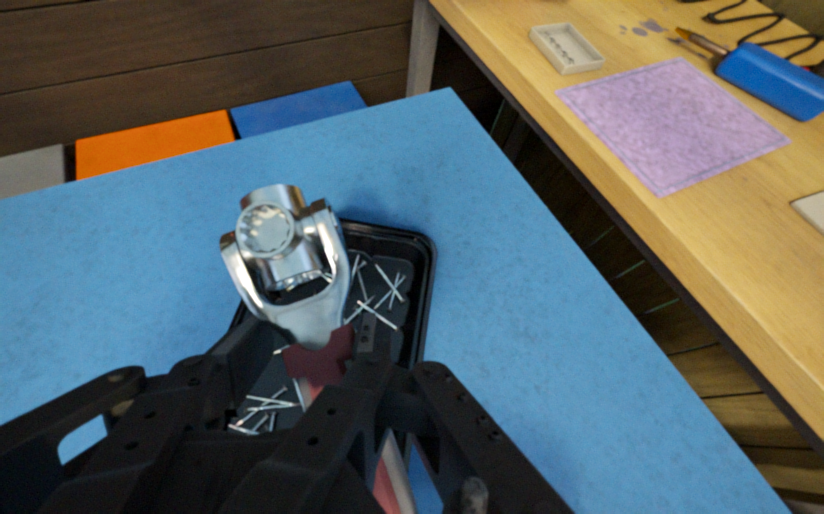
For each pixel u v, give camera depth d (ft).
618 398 0.949
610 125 1.345
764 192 1.249
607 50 1.631
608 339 1.030
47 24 2.013
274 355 0.930
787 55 1.740
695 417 0.940
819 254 1.129
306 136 1.339
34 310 0.942
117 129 2.672
